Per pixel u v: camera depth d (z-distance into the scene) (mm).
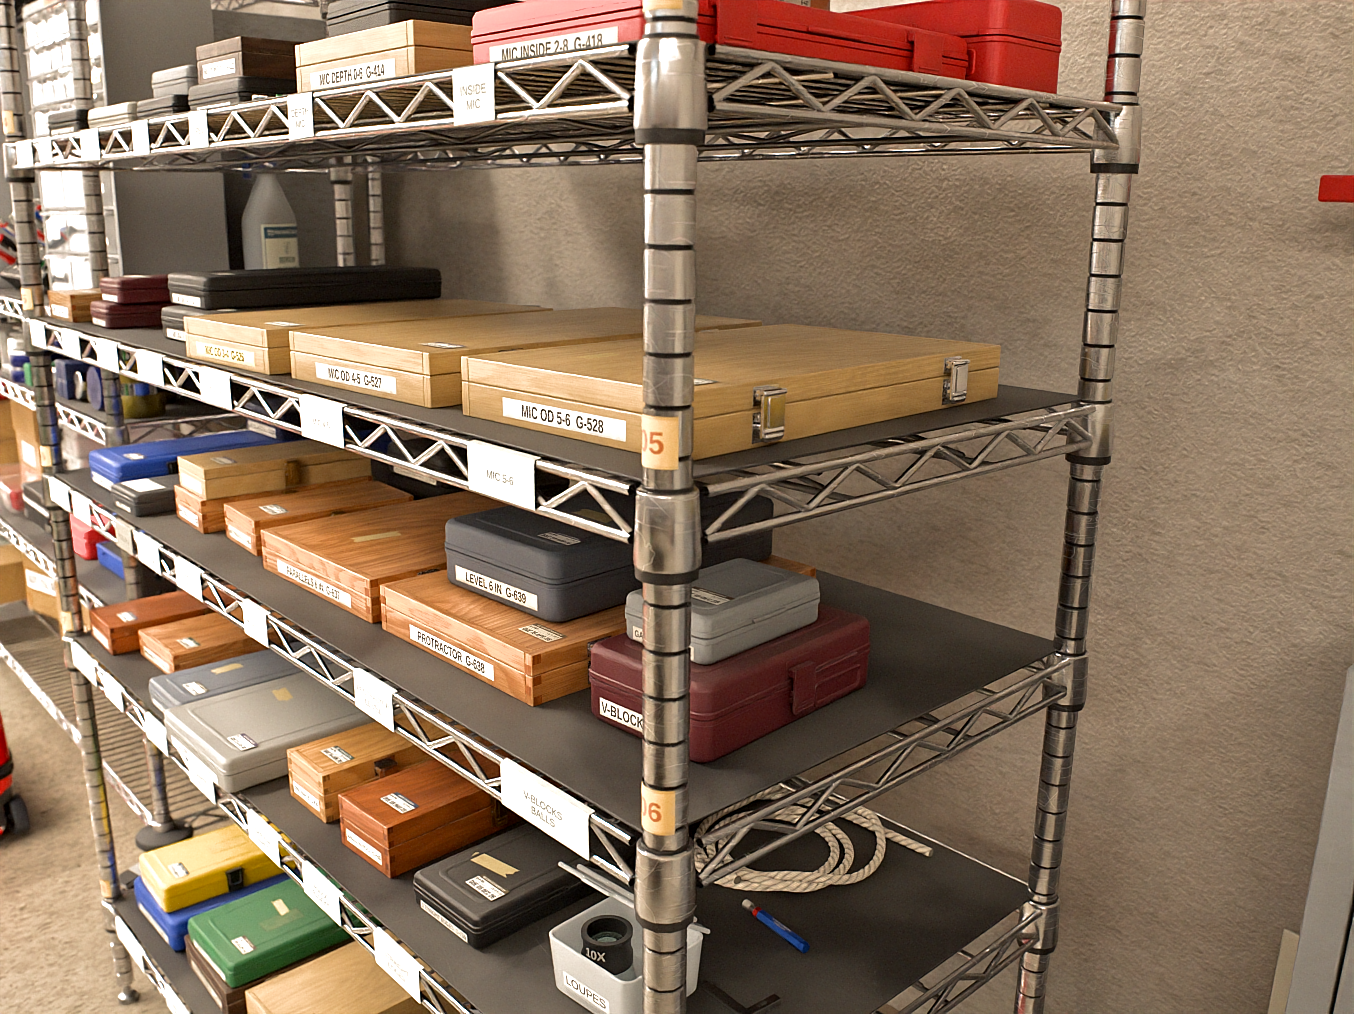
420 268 1289
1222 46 1034
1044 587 1267
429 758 1143
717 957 887
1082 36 1131
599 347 810
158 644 1414
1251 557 1093
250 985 1398
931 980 1481
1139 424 1156
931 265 1307
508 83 607
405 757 1122
